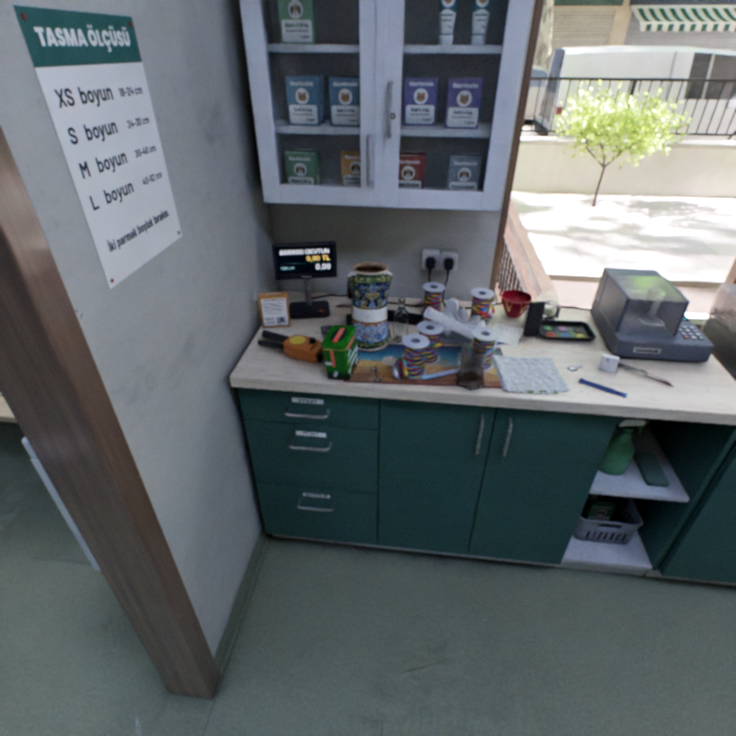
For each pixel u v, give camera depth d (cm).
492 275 195.7
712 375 141.1
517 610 172.6
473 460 151.5
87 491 93.7
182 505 121.7
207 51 118.1
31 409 82.0
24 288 67.7
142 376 99.8
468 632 166.1
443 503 164.9
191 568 129.5
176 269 110.6
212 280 130.0
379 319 145.7
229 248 139.9
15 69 64.6
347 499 169.8
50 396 79.6
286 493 172.0
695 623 169.0
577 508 158.3
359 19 119.7
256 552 184.6
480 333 138.6
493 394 133.0
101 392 85.3
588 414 135.8
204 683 141.7
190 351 120.2
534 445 144.9
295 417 150.1
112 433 89.2
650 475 160.1
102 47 80.8
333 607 173.3
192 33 110.3
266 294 157.5
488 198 140.4
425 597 176.6
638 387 136.0
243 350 157.0
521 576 183.7
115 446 90.4
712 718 145.0
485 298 159.4
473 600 175.7
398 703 148.1
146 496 102.4
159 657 134.8
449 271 172.3
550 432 141.2
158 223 101.5
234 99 136.0
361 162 138.9
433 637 164.6
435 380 137.8
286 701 148.4
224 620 156.9
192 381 122.4
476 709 146.8
